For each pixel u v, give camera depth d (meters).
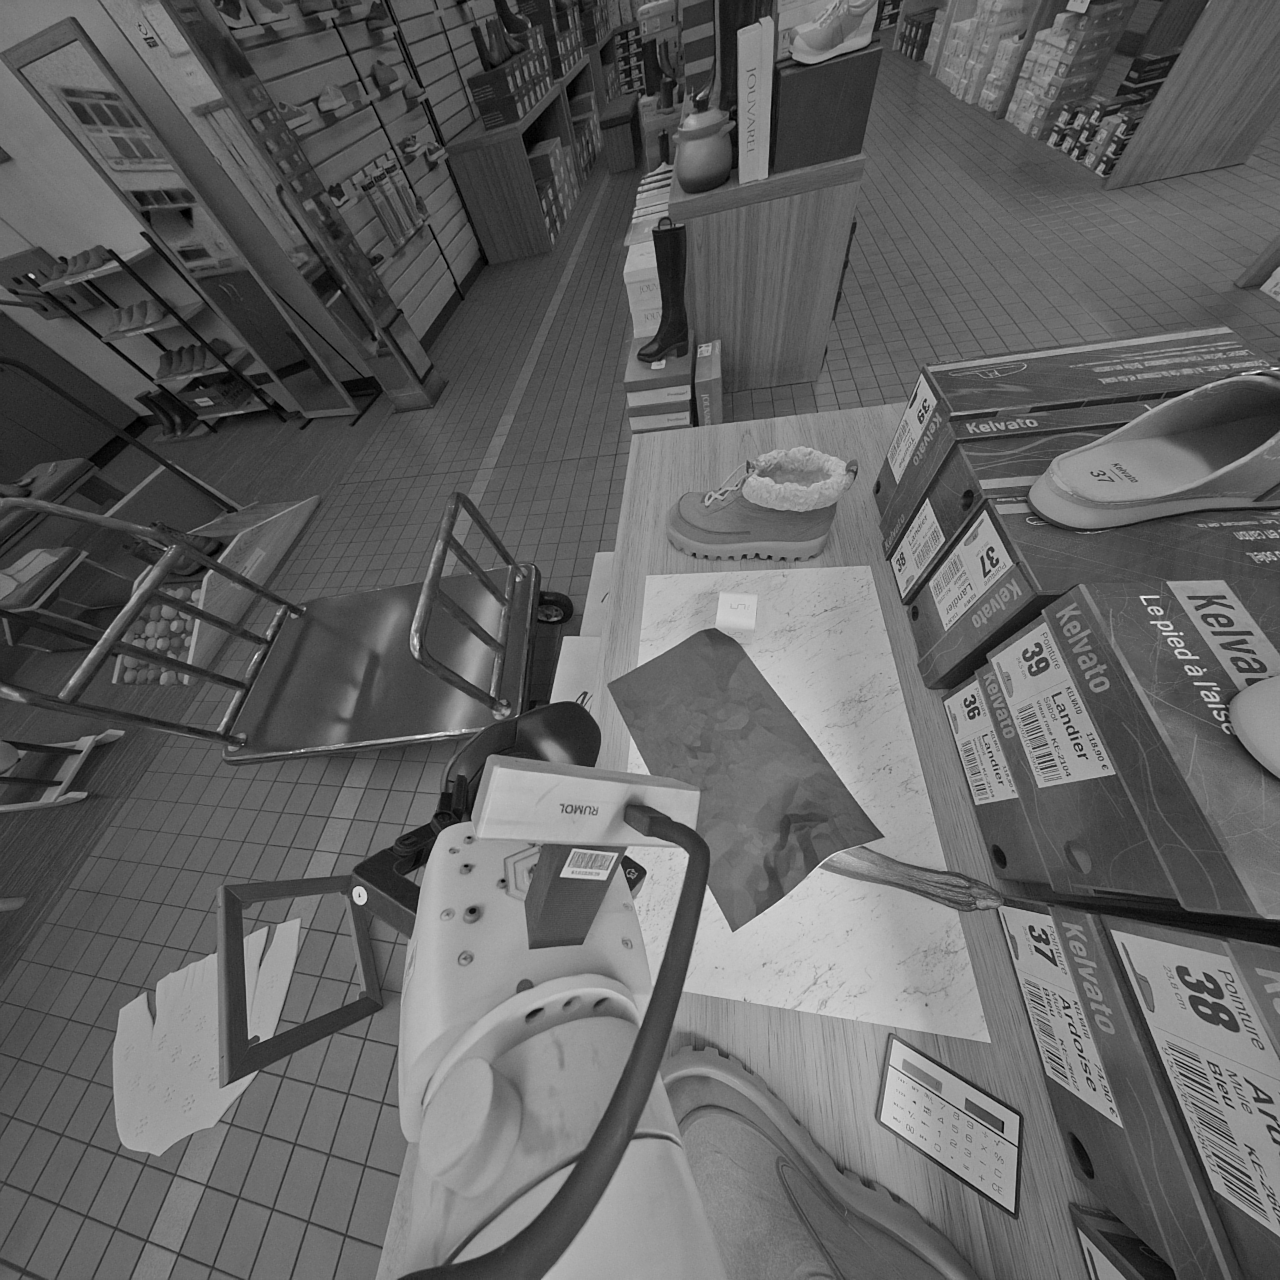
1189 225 2.207
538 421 2.430
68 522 2.921
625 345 2.710
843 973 0.369
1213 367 0.394
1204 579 0.294
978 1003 0.343
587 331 2.924
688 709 0.521
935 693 0.477
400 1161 0.929
